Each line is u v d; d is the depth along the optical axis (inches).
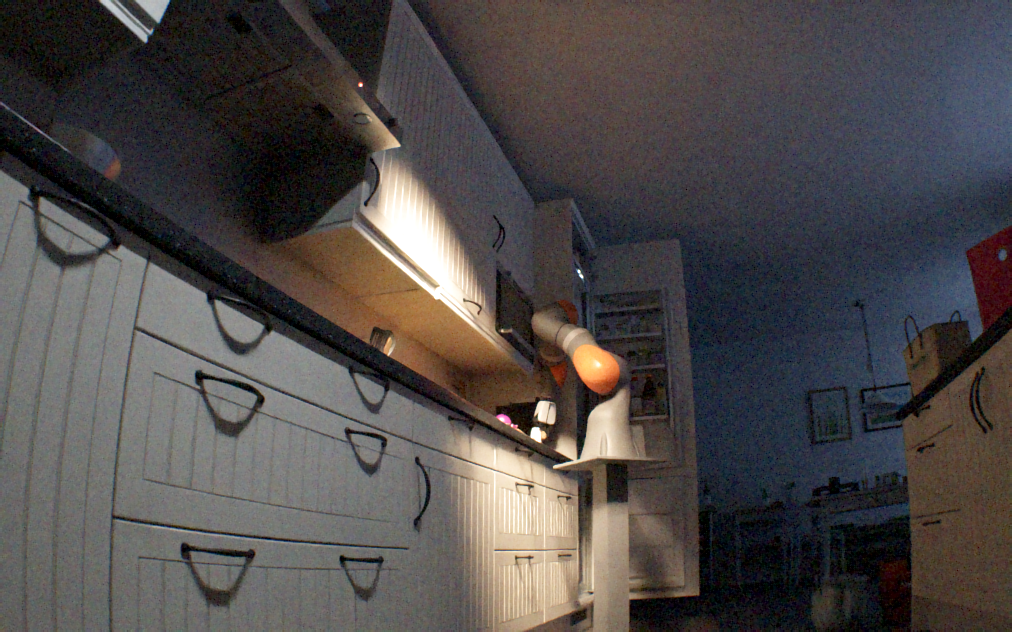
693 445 145.91
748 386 259.38
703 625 124.78
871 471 230.21
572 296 141.44
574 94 122.12
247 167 76.79
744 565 235.11
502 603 81.02
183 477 34.03
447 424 71.95
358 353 54.26
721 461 252.75
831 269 196.26
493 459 84.43
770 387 256.14
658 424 148.30
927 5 88.77
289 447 44.76
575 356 105.04
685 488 145.18
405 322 111.17
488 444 83.33
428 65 99.65
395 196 85.02
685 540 140.92
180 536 32.80
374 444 56.38
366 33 87.45
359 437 54.14
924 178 141.76
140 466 30.88
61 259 27.04
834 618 86.65
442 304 98.31
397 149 86.73
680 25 102.79
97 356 28.99
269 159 78.32
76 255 28.07
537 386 137.04
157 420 32.75
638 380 153.19
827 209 160.26
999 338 51.29
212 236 69.76
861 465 215.02
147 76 59.39
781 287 210.97
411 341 117.87
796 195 154.55
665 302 157.42
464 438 76.07
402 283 95.81
